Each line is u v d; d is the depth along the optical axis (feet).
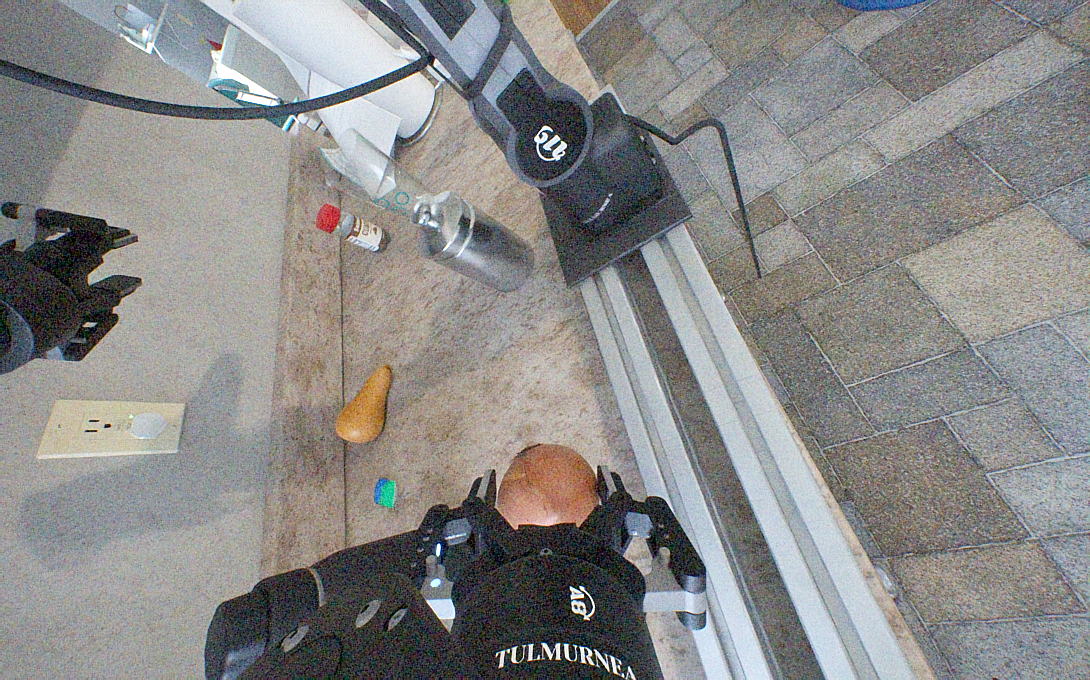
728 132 4.155
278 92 11.423
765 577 0.816
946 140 3.019
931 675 0.651
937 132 3.065
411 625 0.164
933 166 3.032
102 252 1.043
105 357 1.536
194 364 1.766
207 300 1.936
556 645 0.307
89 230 0.987
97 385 1.482
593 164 0.879
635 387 0.981
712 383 0.849
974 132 2.929
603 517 0.587
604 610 0.356
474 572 0.506
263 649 0.814
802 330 3.325
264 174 2.584
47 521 1.245
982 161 2.865
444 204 1.166
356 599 0.218
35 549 1.203
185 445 1.608
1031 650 2.260
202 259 2.009
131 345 1.618
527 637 0.317
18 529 1.195
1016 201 2.710
